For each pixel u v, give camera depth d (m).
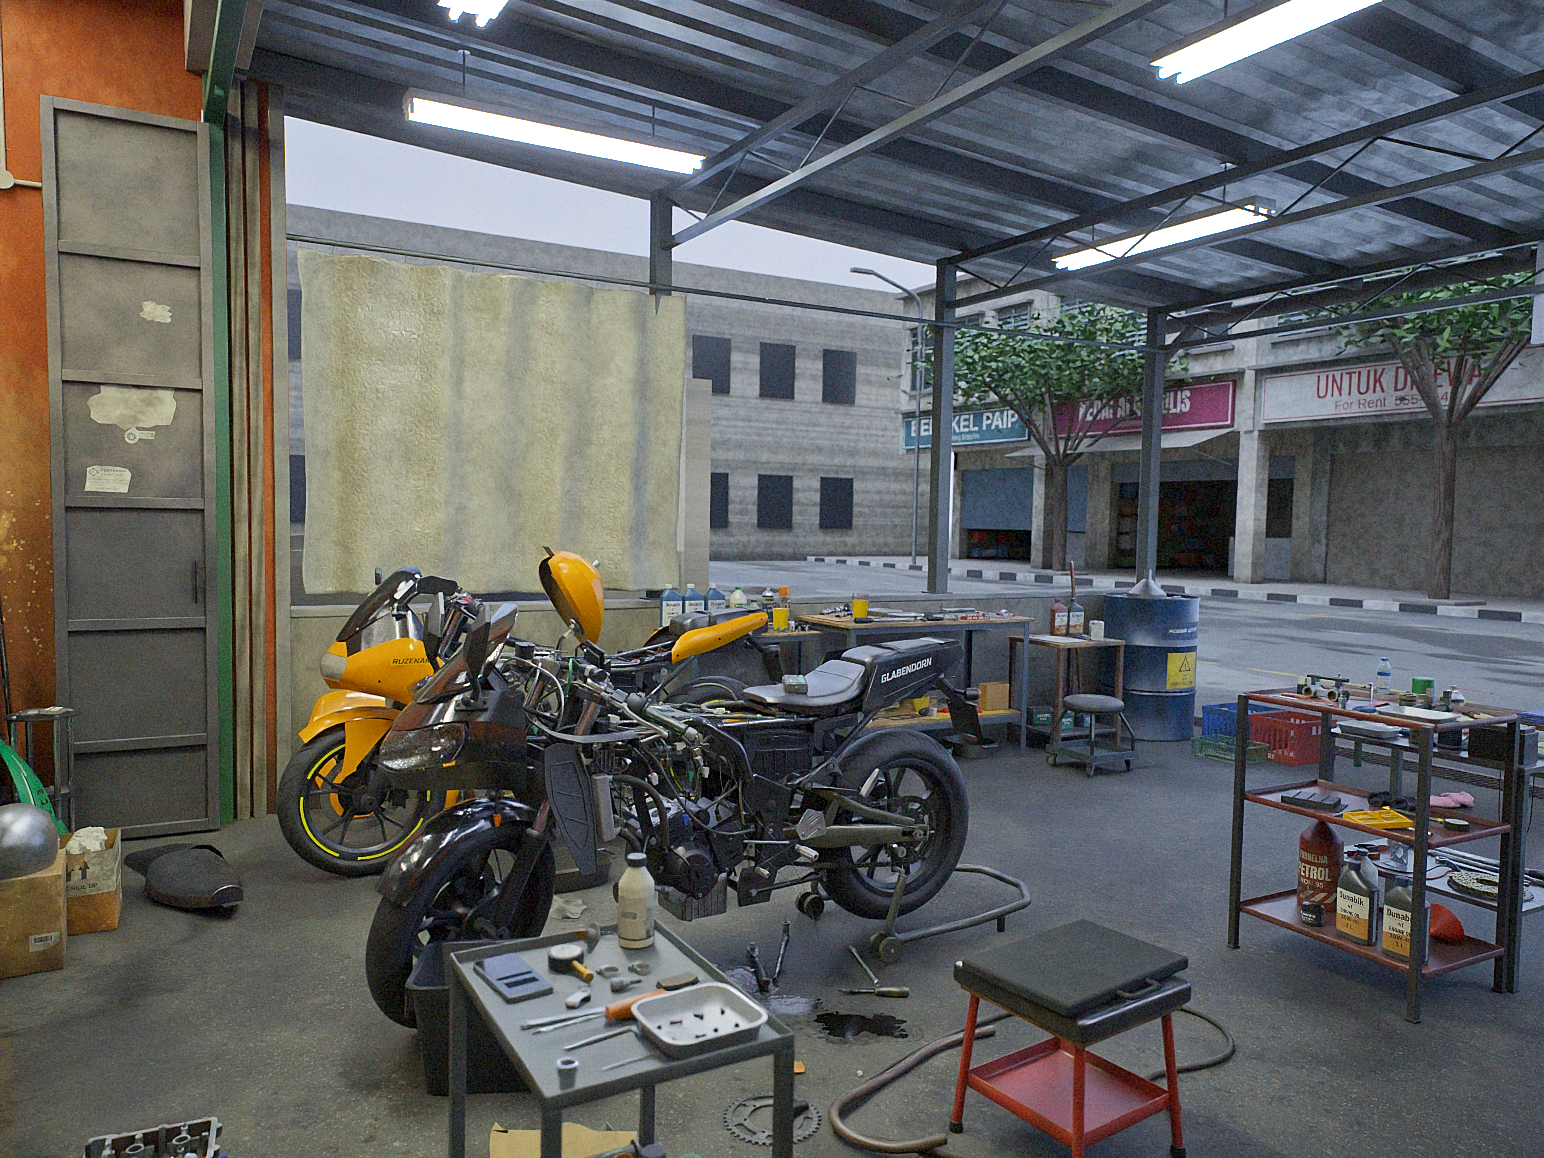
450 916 2.799
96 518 4.316
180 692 4.487
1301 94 4.292
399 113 4.801
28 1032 2.825
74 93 4.327
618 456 5.494
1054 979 2.258
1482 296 5.640
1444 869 3.599
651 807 3.225
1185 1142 2.411
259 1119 2.436
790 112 4.453
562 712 2.771
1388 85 4.220
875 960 3.351
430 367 5.053
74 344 4.248
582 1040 1.516
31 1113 2.455
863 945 3.466
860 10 3.742
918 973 3.262
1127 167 5.164
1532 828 5.015
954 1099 2.563
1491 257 6.096
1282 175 4.872
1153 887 4.077
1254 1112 2.541
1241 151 4.723
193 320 4.426
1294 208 5.599
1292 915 3.480
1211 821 5.000
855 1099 2.520
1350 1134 2.462
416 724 2.704
